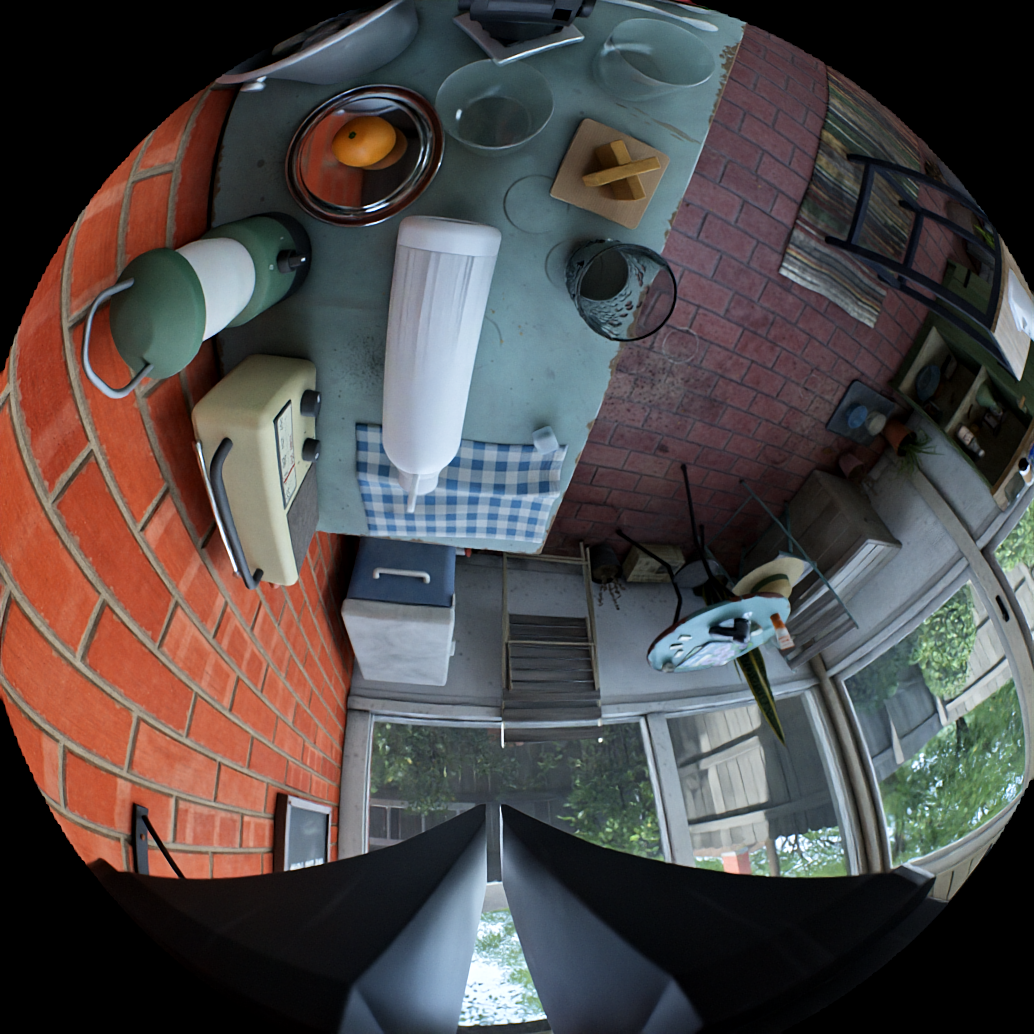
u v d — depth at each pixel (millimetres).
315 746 842
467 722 1387
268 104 126
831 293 990
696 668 1538
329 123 166
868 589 1671
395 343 287
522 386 407
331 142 182
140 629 239
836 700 1719
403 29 83
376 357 361
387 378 317
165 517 280
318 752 856
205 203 183
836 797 1438
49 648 108
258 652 533
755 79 418
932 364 1064
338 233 258
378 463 456
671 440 1513
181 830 225
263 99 117
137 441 219
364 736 1216
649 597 2040
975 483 1016
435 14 84
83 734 126
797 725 1703
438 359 295
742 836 2223
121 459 200
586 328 361
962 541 1083
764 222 841
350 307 316
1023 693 549
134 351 132
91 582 171
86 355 88
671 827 1216
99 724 152
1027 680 534
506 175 241
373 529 546
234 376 278
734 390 1340
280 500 330
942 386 1110
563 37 121
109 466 186
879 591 1594
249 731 476
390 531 553
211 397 250
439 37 116
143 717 224
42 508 108
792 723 1708
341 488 485
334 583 1054
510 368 389
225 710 406
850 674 1706
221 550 408
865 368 1226
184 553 321
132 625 228
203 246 145
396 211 251
